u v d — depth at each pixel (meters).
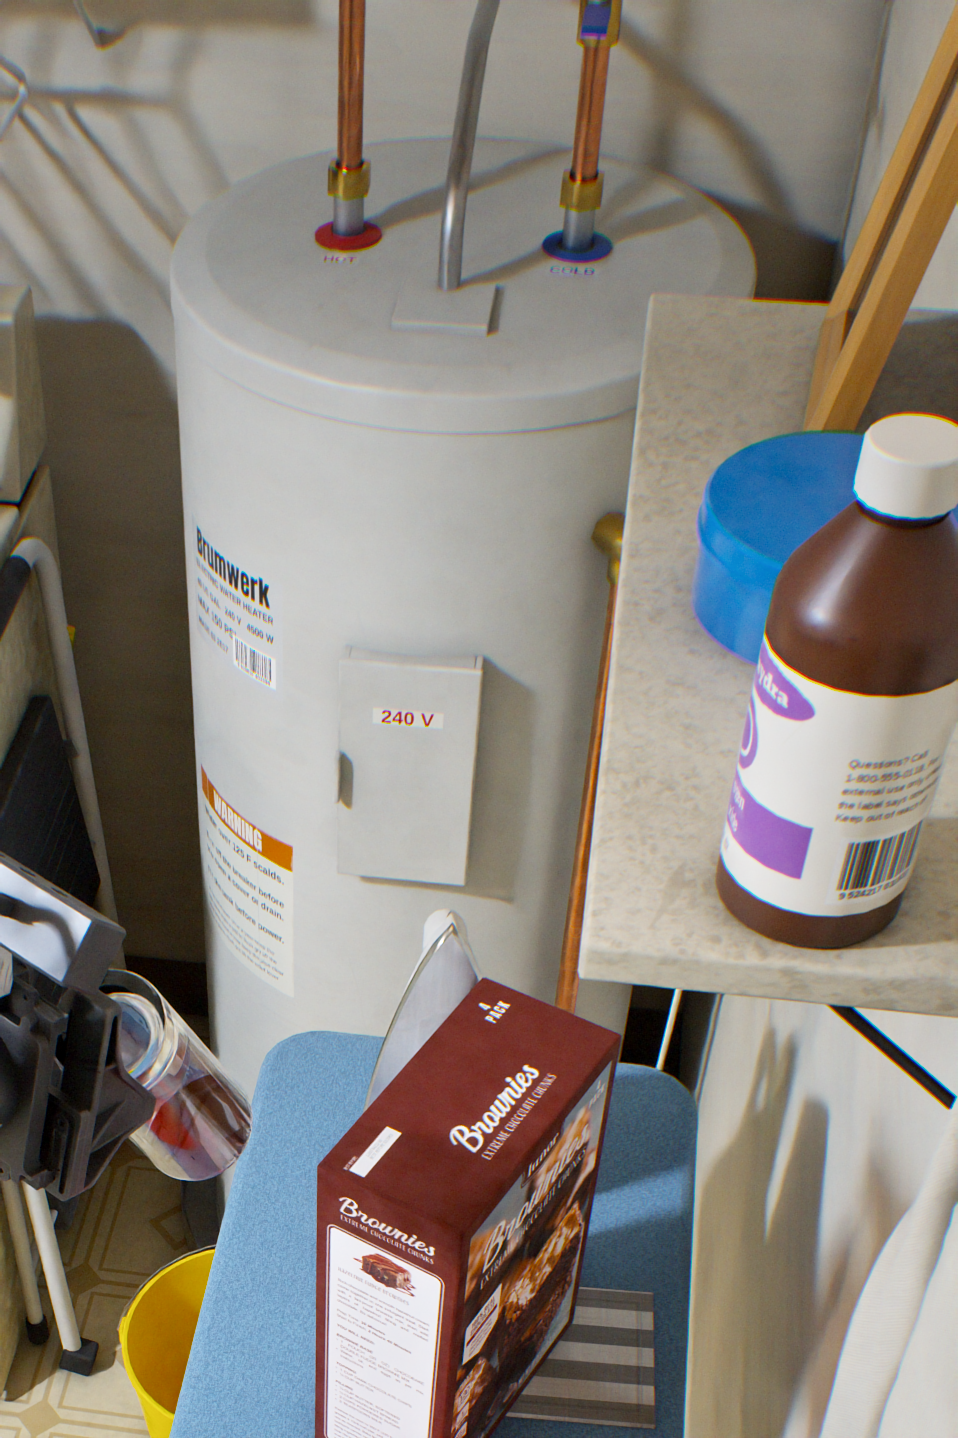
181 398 1.745
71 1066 0.856
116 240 2.067
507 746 1.792
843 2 1.787
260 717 1.854
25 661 2.136
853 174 1.866
